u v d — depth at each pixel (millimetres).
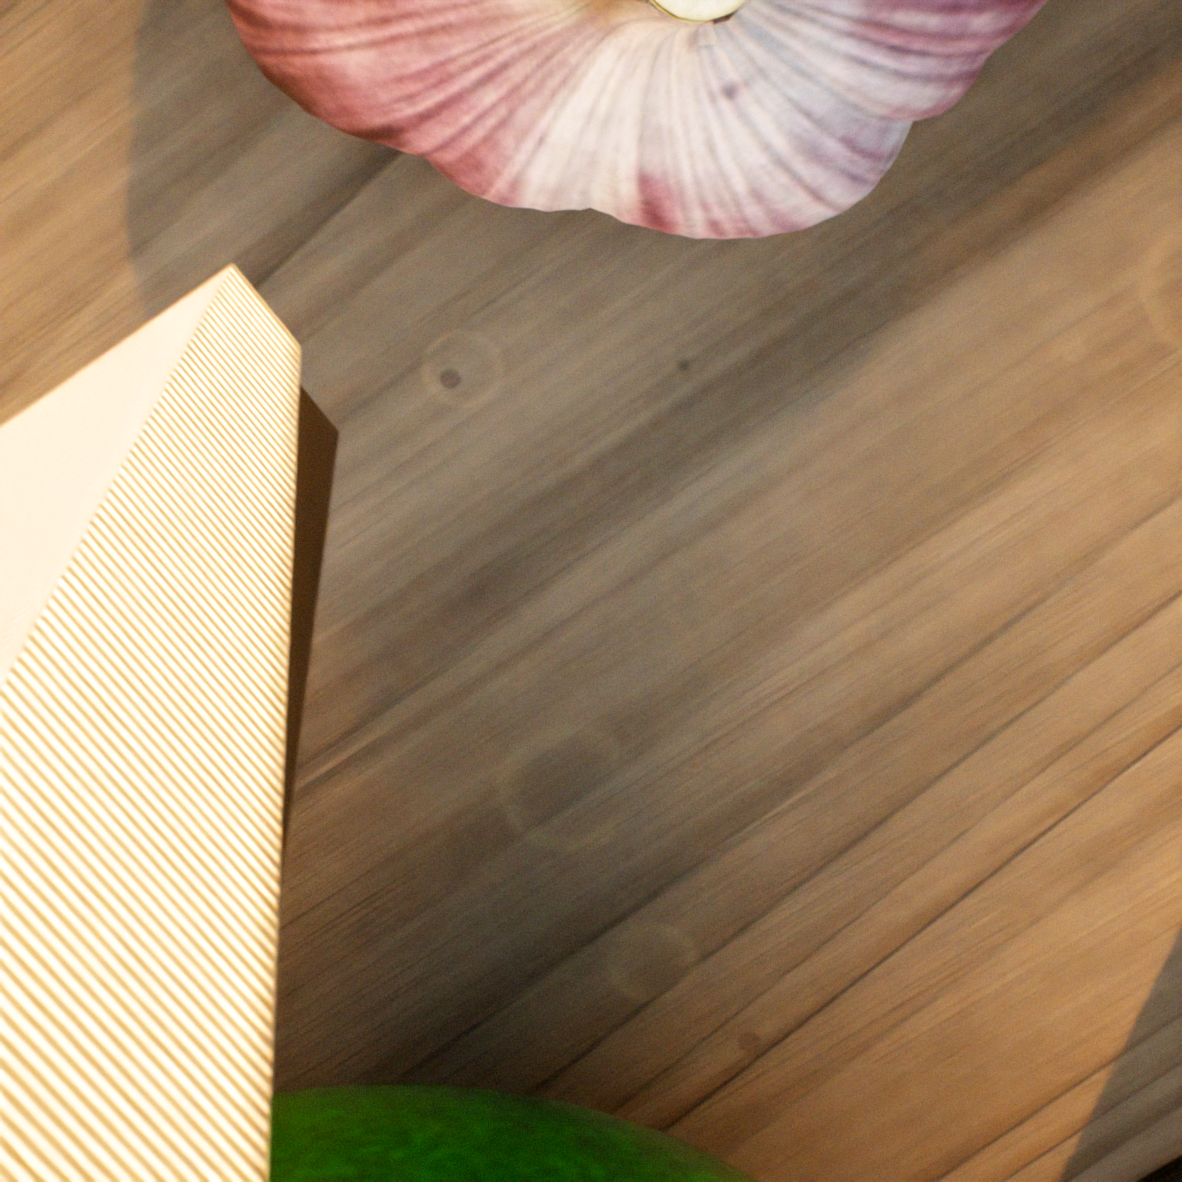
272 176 248
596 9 196
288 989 278
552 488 259
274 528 53
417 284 252
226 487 52
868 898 276
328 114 217
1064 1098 285
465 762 269
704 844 273
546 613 264
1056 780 271
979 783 271
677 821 272
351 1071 282
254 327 59
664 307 253
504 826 272
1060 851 274
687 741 269
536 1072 282
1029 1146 287
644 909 276
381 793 270
